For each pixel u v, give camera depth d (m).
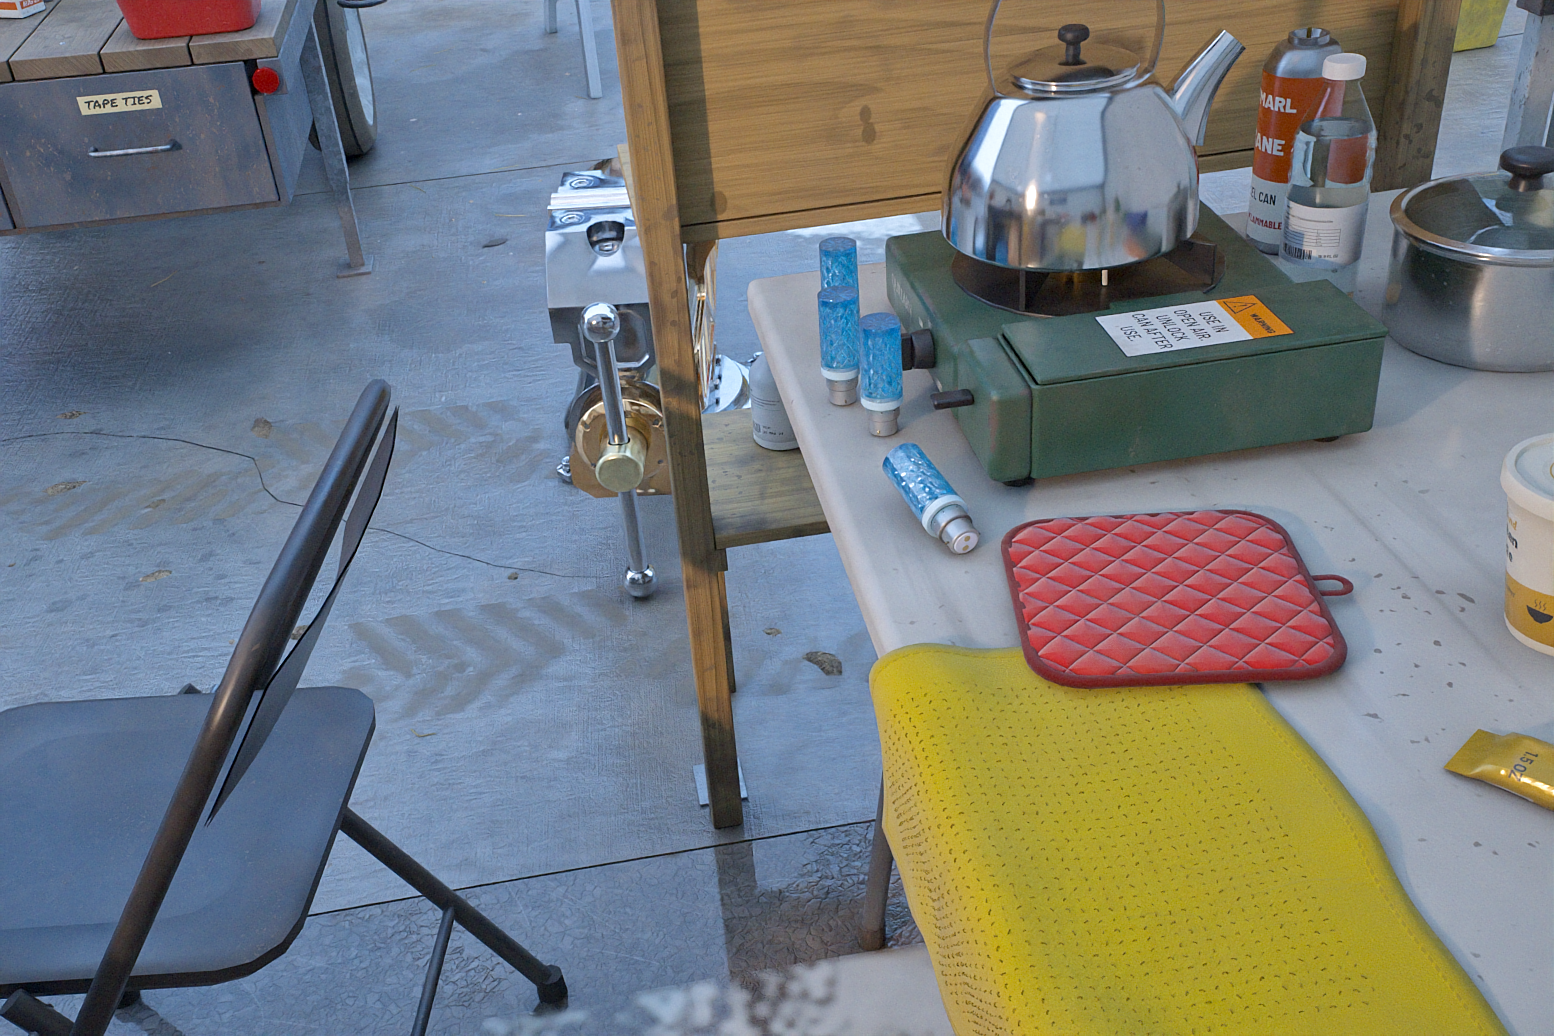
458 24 5.414
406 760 2.119
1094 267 1.200
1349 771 0.883
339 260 3.648
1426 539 1.067
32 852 1.371
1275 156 1.429
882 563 1.092
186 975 1.243
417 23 5.463
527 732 2.148
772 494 1.812
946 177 1.258
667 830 1.963
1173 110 1.216
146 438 2.978
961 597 1.050
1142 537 1.073
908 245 1.373
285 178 2.927
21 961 1.260
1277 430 1.153
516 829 1.987
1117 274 1.274
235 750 1.463
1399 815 0.853
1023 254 1.207
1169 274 1.273
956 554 1.094
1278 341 1.122
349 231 3.566
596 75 4.578
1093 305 1.235
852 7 1.523
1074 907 0.807
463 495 2.706
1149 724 0.925
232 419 3.019
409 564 2.533
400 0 5.756
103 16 2.967
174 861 1.123
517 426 2.906
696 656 1.823
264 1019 1.767
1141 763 0.898
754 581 2.413
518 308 3.362
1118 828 0.855
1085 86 1.184
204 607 2.475
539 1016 1.735
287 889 1.299
